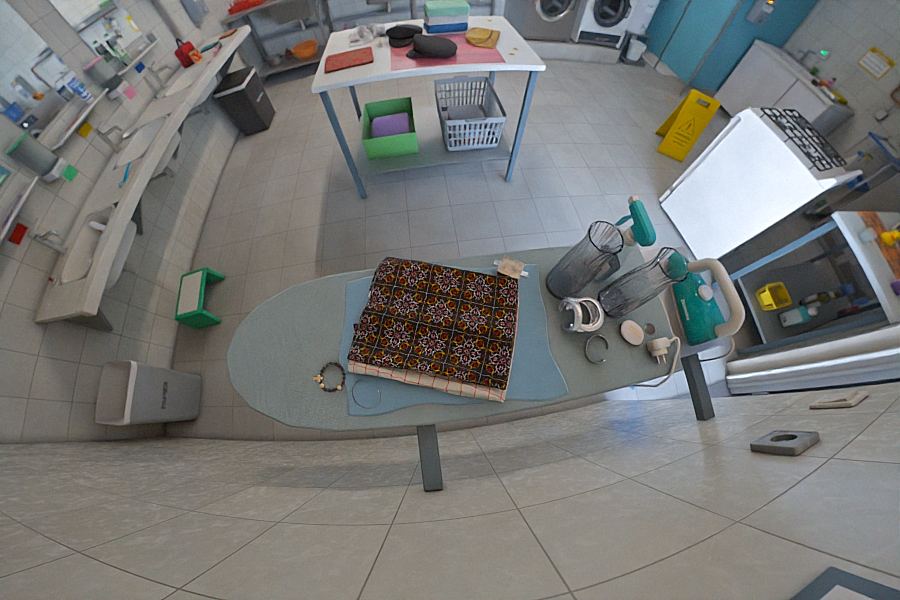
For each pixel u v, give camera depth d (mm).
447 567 228
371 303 565
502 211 1752
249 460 787
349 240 1712
